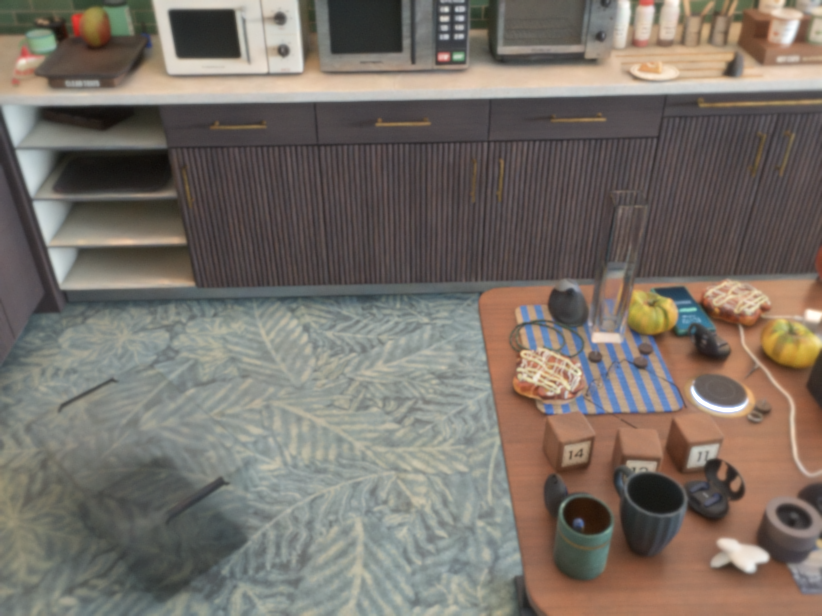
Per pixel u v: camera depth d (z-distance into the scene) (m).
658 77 2.685
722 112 2.788
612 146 2.850
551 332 1.585
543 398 1.399
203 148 2.813
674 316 1.546
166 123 2.754
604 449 1.332
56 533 2.322
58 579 2.197
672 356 1.528
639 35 2.950
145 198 2.941
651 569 1.143
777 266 3.168
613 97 2.744
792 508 1.166
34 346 3.030
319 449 2.576
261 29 2.671
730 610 1.090
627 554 1.163
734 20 3.193
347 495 2.420
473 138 2.816
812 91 2.755
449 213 2.987
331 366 2.914
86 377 2.880
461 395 2.779
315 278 3.138
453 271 3.137
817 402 1.416
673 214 3.017
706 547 1.173
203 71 2.747
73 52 2.858
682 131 2.827
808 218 3.046
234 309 3.211
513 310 1.655
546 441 1.308
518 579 2.151
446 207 2.975
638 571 1.140
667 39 2.954
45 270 3.083
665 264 3.148
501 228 3.031
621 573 1.137
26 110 2.909
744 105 2.727
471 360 2.934
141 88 2.685
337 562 2.226
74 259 3.297
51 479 2.489
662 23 2.933
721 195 2.977
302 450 2.574
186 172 2.862
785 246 3.114
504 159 2.869
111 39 2.940
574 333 1.582
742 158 2.894
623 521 1.135
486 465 2.513
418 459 2.536
